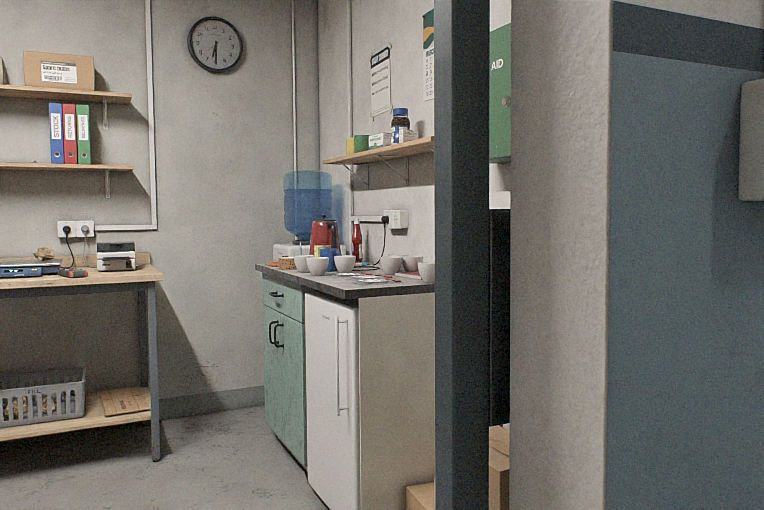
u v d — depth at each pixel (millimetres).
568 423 419
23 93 2975
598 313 391
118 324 3324
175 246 3432
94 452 2981
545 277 435
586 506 406
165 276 3416
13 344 3115
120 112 3277
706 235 419
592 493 401
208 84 3466
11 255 3092
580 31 397
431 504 2004
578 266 406
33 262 2833
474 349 482
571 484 418
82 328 3249
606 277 385
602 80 382
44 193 3142
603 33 380
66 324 3215
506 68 1866
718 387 432
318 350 2352
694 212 412
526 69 447
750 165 421
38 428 2695
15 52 3057
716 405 432
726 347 433
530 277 450
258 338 3662
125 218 3313
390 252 2938
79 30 3175
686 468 421
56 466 2819
